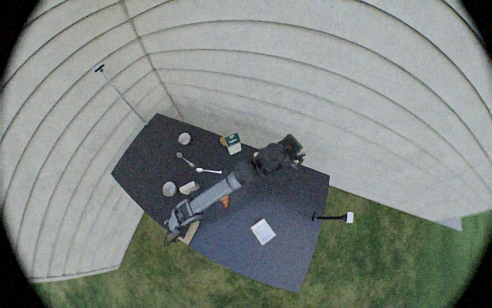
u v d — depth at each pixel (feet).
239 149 2.900
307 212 2.266
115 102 2.471
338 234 4.032
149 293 2.739
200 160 2.868
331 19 1.068
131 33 1.966
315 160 4.079
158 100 3.867
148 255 3.598
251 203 2.396
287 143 1.336
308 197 2.414
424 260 2.267
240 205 2.379
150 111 3.756
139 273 3.122
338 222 4.274
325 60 1.582
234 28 1.690
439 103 0.850
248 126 4.077
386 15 0.658
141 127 3.601
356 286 2.783
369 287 2.606
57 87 0.914
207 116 4.534
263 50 1.862
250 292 3.154
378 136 2.127
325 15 1.061
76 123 1.586
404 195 3.127
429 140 1.349
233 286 3.272
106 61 1.778
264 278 1.691
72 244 1.390
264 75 2.299
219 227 2.168
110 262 2.668
